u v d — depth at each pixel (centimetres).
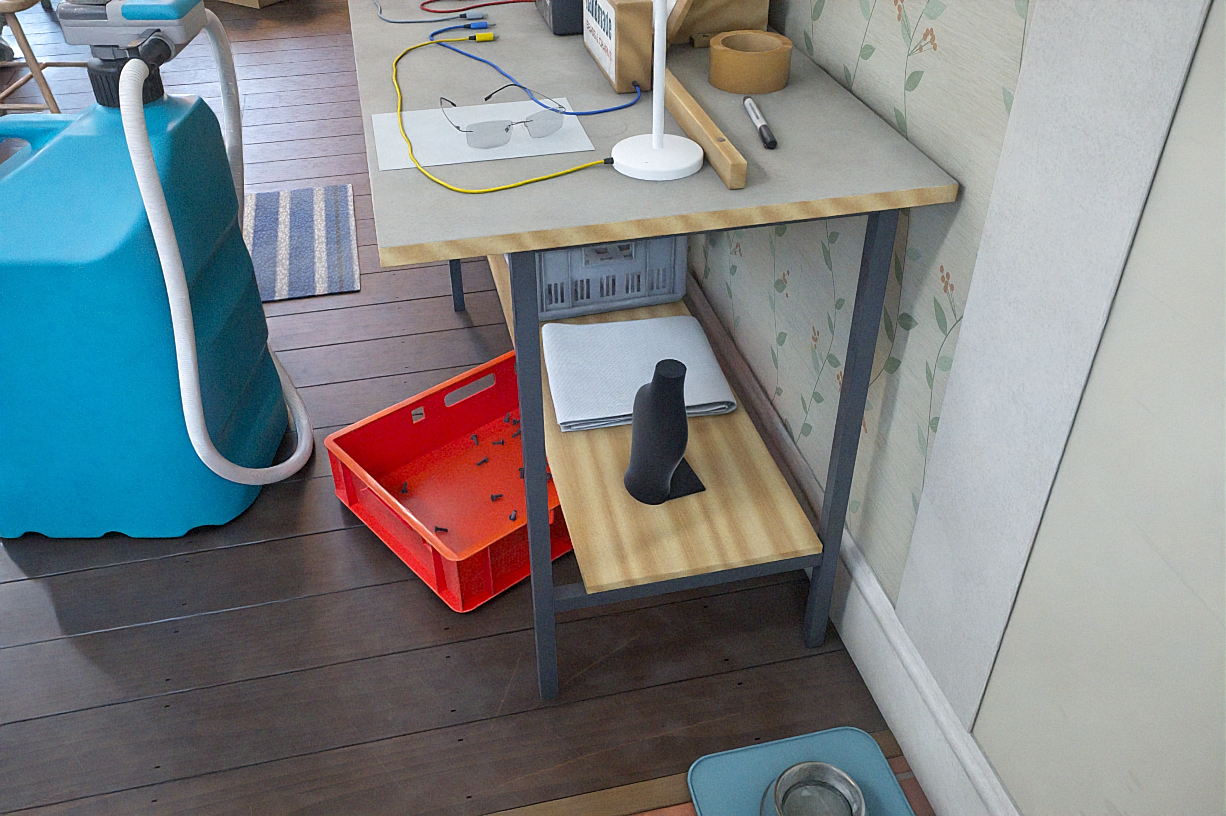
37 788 137.8
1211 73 75.6
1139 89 82.1
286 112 333.4
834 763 139.7
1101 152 87.4
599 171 111.5
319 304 237.4
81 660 155.0
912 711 136.5
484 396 196.8
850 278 140.4
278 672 153.0
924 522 128.2
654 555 141.7
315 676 152.4
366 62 140.5
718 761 140.0
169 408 160.9
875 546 144.8
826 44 137.5
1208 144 76.8
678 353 177.8
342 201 279.5
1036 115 95.3
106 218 144.7
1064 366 96.4
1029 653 110.3
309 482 187.3
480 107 126.6
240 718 146.5
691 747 142.3
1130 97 83.2
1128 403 89.4
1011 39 98.2
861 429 143.9
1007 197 101.5
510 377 199.4
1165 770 91.5
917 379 125.9
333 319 232.2
